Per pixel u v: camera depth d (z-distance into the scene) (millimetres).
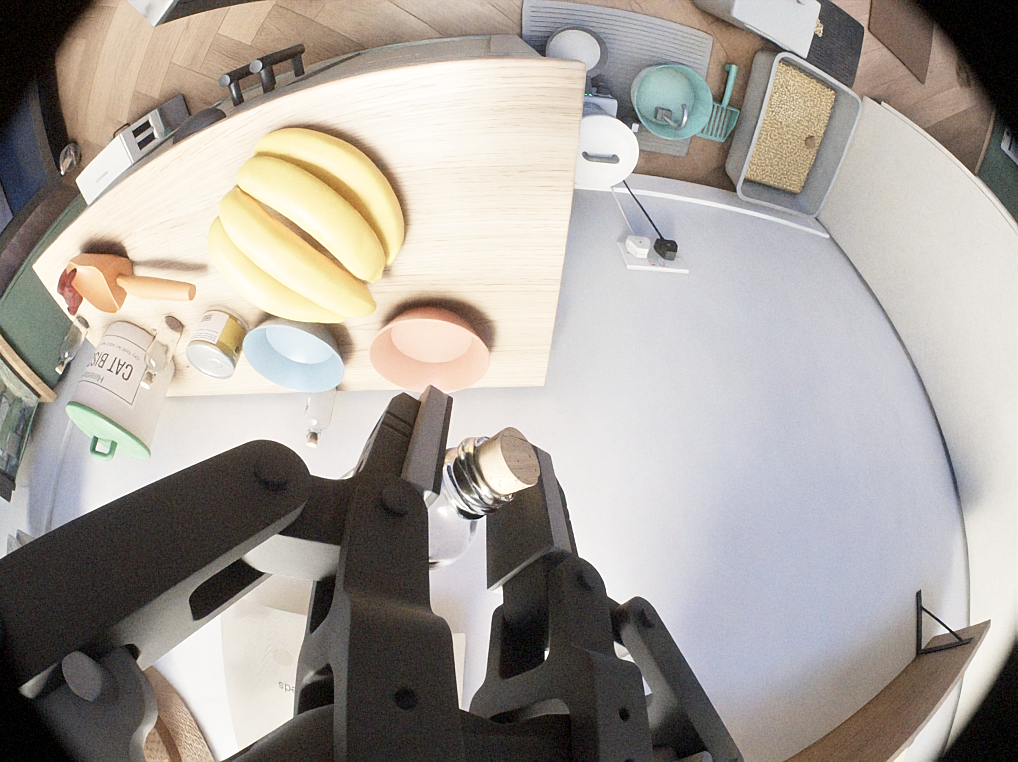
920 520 370
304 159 195
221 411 522
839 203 776
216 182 216
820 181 732
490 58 175
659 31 524
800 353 590
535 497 83
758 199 820
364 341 425
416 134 221
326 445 495
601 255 714
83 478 418
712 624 358
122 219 203
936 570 296
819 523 412
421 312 360
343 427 511
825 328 634
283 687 270
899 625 270
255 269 222
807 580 368
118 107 377
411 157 237
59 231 415
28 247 502
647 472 475
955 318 383
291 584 387
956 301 369
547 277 352
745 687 300
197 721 234
